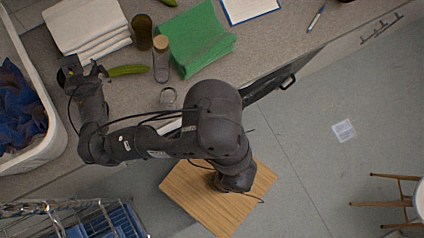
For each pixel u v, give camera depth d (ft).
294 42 3.333
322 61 5.119
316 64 5.109
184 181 3.430
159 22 3.353
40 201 1.613
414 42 6.453
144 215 6.052
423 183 4.625
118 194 6.094
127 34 3.120
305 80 6.357
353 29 3.396
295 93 6.327
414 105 6.308
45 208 1.592
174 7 3.372
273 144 6.212
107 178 6.127
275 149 6.201
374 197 6.105
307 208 6.078
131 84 3.277
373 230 6.036
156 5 3.374
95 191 6.099
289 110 6.288
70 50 2.860
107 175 5.428
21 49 2.387
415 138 6.235
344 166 6.169
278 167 6.163
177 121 4.057
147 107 3.251
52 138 2.327
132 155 1.582
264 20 3.359
